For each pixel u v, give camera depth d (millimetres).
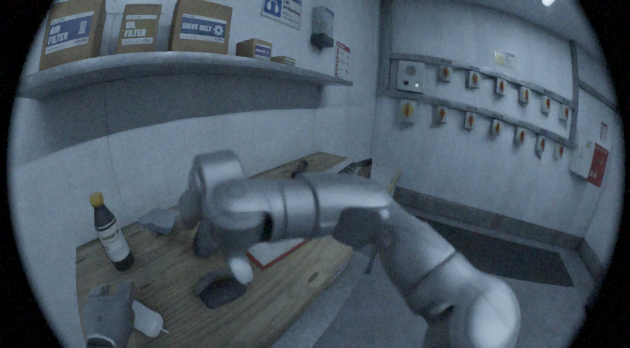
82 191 290
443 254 132
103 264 265
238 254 204
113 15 228
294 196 169
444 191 2176
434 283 119
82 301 132
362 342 860
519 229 1580
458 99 1823
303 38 1001
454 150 2001
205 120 669
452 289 107
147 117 469
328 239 544
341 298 1034
